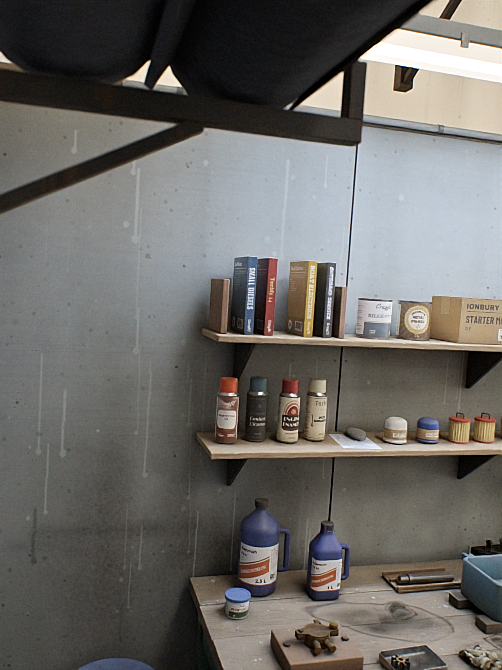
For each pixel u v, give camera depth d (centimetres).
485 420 210.8
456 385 227.3
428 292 220.5
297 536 216.1
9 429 187.3
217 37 88.2
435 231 218.9
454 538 233.5
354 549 222.7
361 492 221.2
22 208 182.3
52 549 194.2
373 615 187.4
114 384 194.3
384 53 160.0
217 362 202.5
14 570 191.8
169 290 196.0
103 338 192.1
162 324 196.5
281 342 181.1
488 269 226.1
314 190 205.5
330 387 214.0
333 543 194.2
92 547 197.5
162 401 198.9
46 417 189.9
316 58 84.9
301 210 205.0
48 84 96.0
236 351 200.6
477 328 202.5
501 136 219.1
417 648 168.1
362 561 224.0
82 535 196.3
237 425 206.4
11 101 97.5
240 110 104.2
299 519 215.7
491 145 221.4
